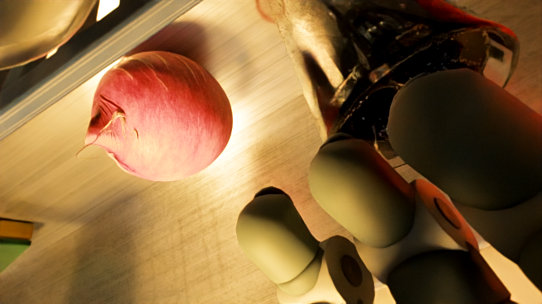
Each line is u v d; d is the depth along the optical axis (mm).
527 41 216
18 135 235
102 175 306
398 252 75
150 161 173
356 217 74
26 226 326
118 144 169
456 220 77
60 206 326
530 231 52
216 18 207
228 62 240
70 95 221
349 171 72
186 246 278
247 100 281
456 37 105
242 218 85
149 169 179
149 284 278
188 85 173
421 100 54
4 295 382
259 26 222
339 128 130
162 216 312
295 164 262
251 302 224
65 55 97
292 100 300
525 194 51
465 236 74
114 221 345
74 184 304
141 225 320
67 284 334
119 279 299
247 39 228
